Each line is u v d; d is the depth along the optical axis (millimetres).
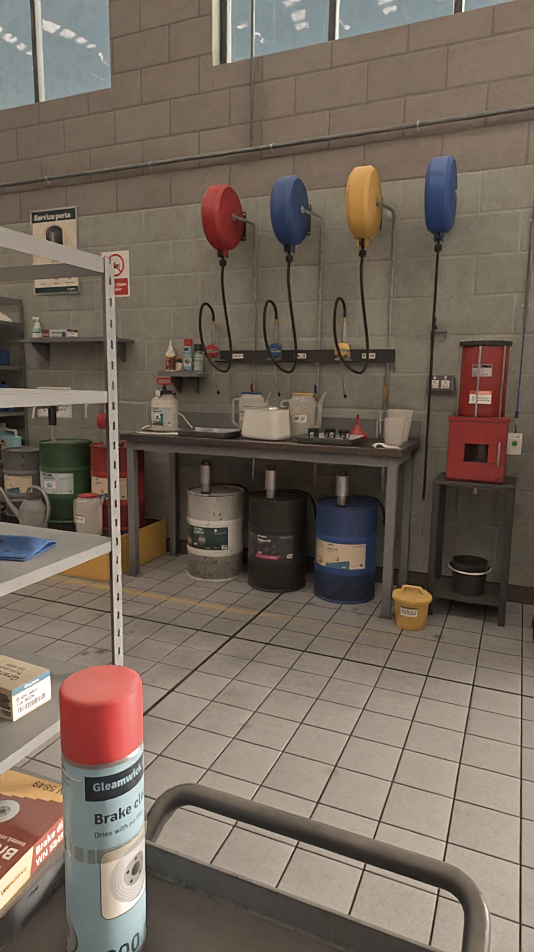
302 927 535
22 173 4656
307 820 611
